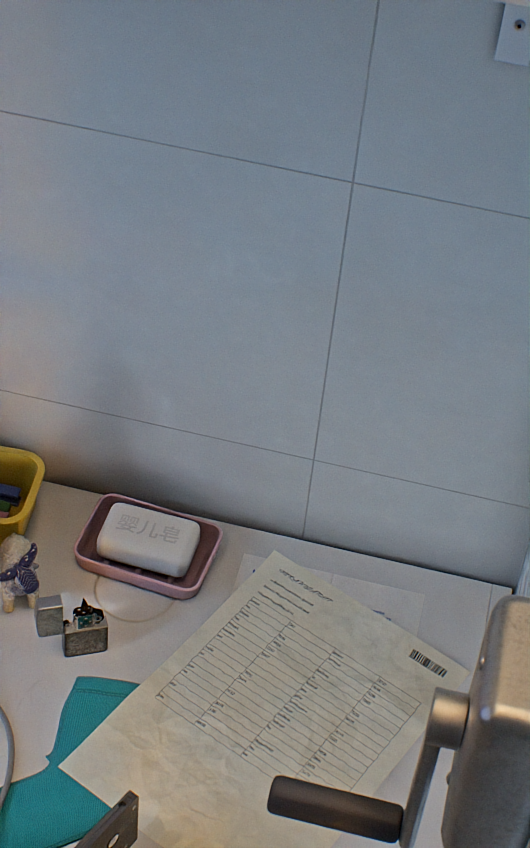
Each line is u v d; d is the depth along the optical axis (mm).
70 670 1343
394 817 951
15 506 1463
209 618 1393
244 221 1241
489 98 1117
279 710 1329
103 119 1206
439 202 1186
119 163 1231
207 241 1263
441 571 1461
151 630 1380
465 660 1383
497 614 850
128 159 1226
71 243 1297
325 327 1295
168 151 1212
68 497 1482
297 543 1463
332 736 1315
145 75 1171
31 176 1259
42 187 1264
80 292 1331
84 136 1221
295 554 1454
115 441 1444
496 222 1187
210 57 1147
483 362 1281
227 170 1211
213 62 1150
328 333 1298
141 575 1394
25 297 1349
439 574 1450
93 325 1353
